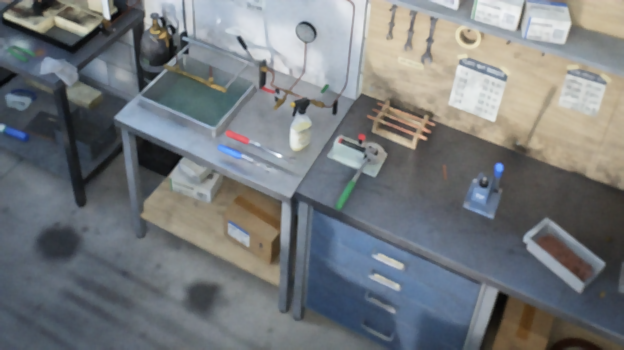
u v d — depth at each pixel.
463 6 2.763
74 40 3.614
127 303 3.415
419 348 3.033
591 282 2.569
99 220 3.805
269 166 2.976
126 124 3.216
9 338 3.248
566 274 2.560
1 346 3.215
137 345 3.247
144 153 4.054
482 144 3.133
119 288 3.479
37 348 3.215
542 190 2.931
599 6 2.606
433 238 2.711
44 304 3.393
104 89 4.420
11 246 3.648
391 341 3.105
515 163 3.048
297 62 3.467
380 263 2.883
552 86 2.862
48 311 3.364
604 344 3.159
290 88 3.335
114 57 4.210
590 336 3.187
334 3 3.179
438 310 2.852
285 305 3.366
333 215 2.829
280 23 3.395
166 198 3.721
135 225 3.677
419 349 3.037
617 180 2.931
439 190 2.907
